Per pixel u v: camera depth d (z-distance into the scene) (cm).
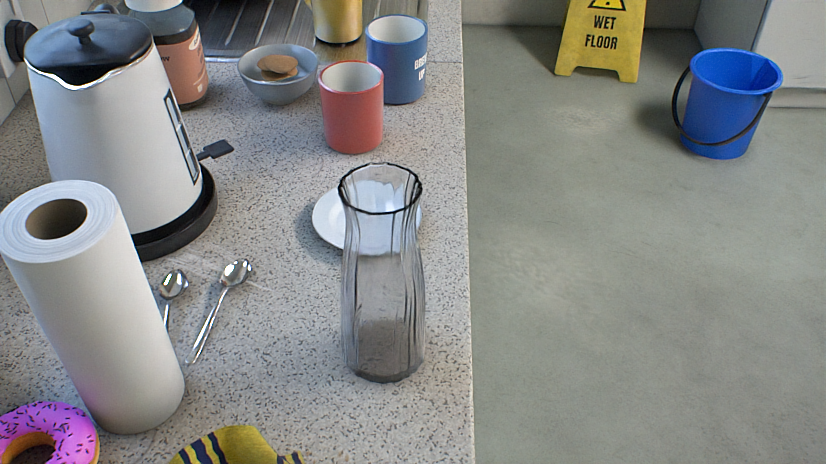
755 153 256.6
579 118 271.0
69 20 79.5
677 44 310.6
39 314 57.9
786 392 185.6
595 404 182.3
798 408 182.2
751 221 231.3
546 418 179.3
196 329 78.3
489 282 211.5
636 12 277.5
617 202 237.3
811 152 257.3
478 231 226.8
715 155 253.0
